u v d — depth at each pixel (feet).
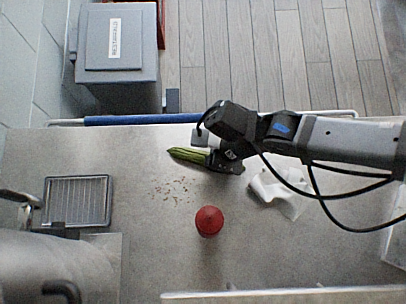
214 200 2.644
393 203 2.643
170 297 1.077
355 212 2.622
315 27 6.572
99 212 2.534
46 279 1.329
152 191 2.664
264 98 6.141
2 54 3.099
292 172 2.631
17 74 3.335
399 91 6.175
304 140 1.724
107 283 2.057
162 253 2.530
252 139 1.929
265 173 2.667
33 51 3.672
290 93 6.170
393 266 2.510
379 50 6.429
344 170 1.737
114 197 2.650
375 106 6.096
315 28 6.565
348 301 1.075
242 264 2.509
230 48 6.439
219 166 2.276
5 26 3.168
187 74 6.279
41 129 2.812
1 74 3.070
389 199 2.652
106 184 2.594
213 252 2.533
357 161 1.618
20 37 3.420
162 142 2.782
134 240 2.557
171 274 2.489
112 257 2.303
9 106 3.176
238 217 2.607
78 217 2.596
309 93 6.173
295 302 1.073
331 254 2.532
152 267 2.502
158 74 5.113
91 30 4.287
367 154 1.550
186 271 2.495
